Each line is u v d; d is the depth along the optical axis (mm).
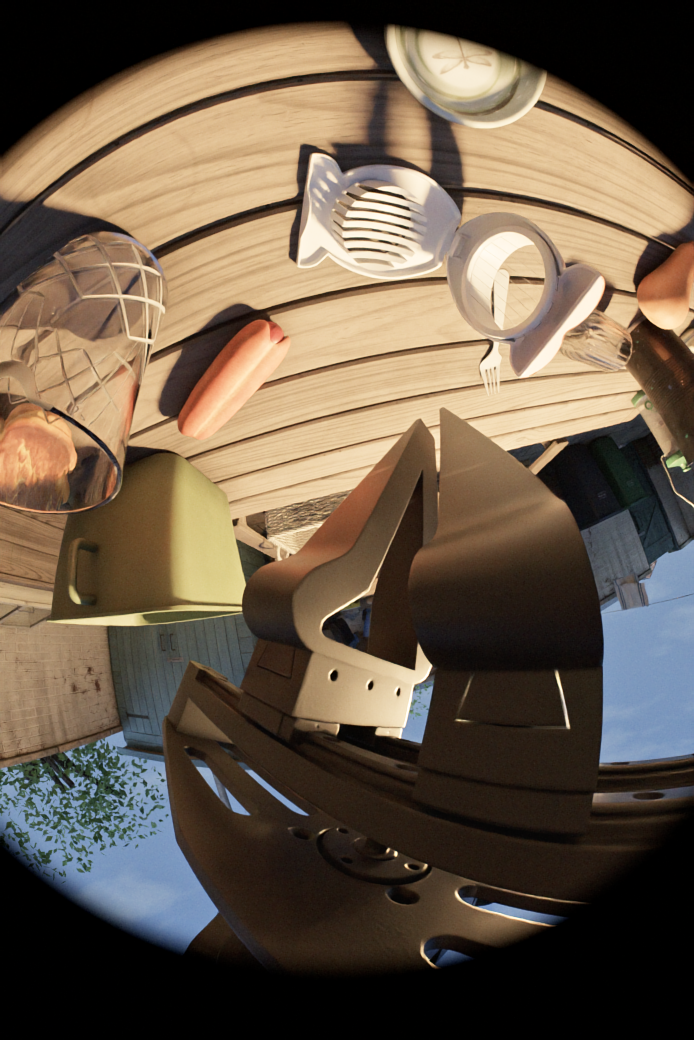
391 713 54
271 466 404
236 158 80
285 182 100
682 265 92
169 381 218
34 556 1125
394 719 55
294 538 1300
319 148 83
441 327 226
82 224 78
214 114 52
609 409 428
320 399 294
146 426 256
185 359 203
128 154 55
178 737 55
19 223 53
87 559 248
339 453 405
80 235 83
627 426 2374
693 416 163
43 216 59
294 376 259
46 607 1170
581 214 106
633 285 156
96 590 230
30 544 1114
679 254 89
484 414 381
